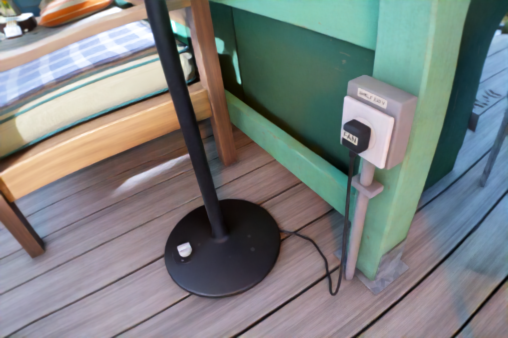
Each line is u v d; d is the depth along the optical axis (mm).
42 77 831
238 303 717
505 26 1851
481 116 1171
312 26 560
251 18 869
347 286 720
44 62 950
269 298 718
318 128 822
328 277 736
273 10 635
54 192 1088
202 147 626
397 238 643
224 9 976
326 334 644
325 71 706
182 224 890
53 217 991
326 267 755
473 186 901
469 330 593
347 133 440
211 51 844
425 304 659
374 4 426
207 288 733
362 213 572
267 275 762
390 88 416
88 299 756
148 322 701
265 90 977
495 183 897
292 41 760
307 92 797
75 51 968
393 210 553
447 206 859
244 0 709
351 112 451
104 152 846
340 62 654
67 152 789
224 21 1011
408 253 765
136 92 855
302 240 828
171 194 1016
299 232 849
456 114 768
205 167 653
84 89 778
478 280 675
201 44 819
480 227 787
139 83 846
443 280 695
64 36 627
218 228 778
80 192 1072
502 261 699
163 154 1190
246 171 1064
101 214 981
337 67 668
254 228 840
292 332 655
